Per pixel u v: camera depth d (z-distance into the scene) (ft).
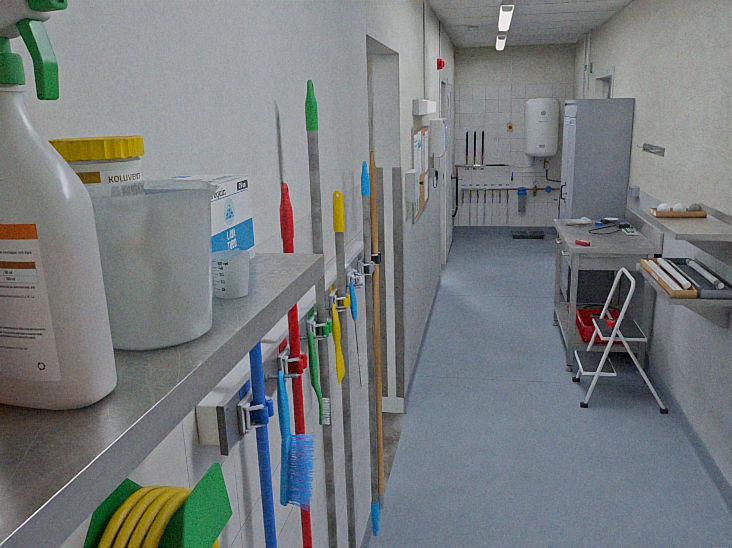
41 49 1.268
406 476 10.567
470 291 21.037
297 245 5.304
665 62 13.365
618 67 18.264
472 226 30.461
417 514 9.566
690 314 11.444
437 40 18.948
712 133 10.480
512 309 19.057
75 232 1.349
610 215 16.962
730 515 9.276
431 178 17.811
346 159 7.069
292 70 5.067
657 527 9.093
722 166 10.006
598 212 16.998
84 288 1.383
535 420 12.315
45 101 2.244
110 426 1.350
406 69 12.009
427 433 11.947
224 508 2.804
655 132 14.089
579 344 14.364
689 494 9.833
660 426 11.933
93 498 1.219
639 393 13.316
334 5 6.382
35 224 1.297
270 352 4.135
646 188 14.809
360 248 7.150
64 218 1.322
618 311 15.312
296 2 5.132
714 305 9.275
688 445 11.228
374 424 7.429
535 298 20.072
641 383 13.787
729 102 9.751
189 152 3.347
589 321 15.584
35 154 1.316
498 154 29.390
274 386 4.213
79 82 2.430
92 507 1.216
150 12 2.928
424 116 15.541
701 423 10.732
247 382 3.716
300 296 2.568
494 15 18.537
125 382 1.572
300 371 4.319
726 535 8.870
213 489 2.685
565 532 9.056
